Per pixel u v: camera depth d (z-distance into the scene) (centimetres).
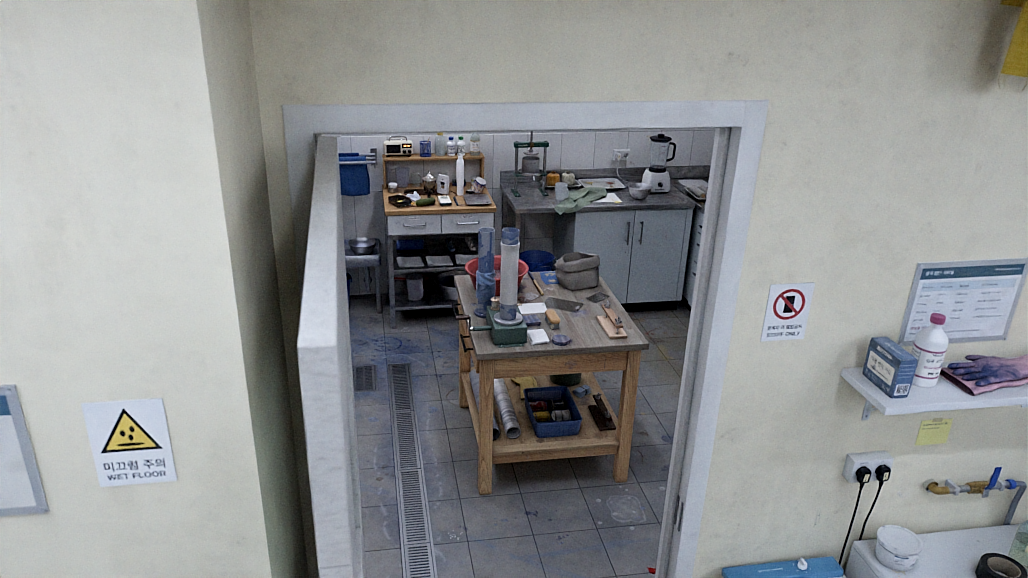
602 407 402.9
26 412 122.7
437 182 543.0
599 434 392.8
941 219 197.9
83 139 107.5
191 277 118.0
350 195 539.0
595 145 577.6
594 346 358.1
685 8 165.8
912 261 201.7
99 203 111.4
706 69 172.0
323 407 83.4
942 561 230.3
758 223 189.9
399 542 354.5
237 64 134.3
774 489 226.7
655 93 172.4
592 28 164.4
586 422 402.3
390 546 352.0
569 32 164.0
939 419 225.6
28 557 133.6
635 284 563.0
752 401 212.1
